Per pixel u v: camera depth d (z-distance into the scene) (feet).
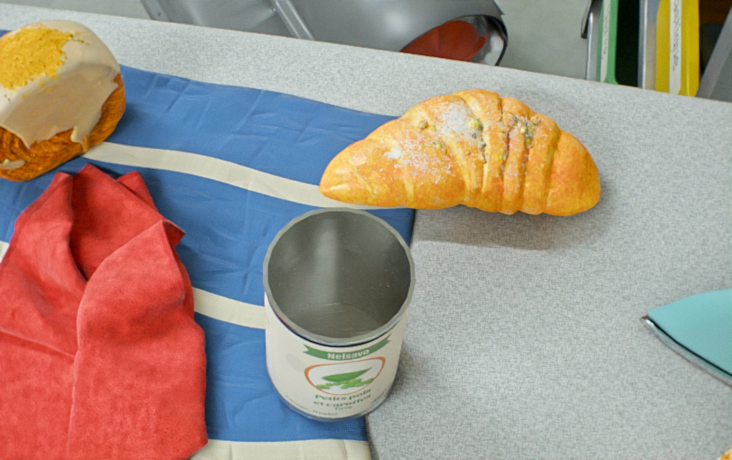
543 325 2.329
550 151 2.376
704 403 2.257
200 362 2.232
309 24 4.678
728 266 2.401
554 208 2.388
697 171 2.509
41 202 2.363
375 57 2.627
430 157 2.349
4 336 2.276
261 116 2.539
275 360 2.109
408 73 2.609
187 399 2.184
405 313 1.983
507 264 2.391
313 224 2.051
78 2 6.361
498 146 2.341
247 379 2.257
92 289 2.216
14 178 2.401
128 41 2.634
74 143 2.429
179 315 2.280
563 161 2.377
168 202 2.436
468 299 2.352
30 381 2.230
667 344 2.303
